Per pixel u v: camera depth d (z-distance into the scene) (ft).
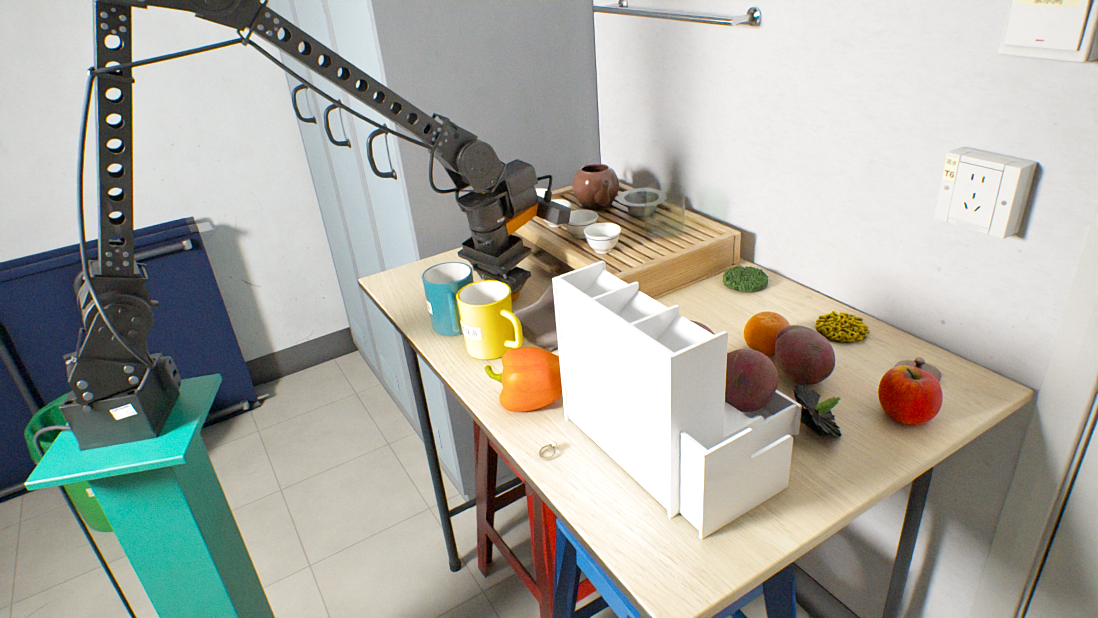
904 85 2.922
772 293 3.658
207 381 3.144
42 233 5.964
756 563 2.183
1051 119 2.494
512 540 5.358
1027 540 3.052
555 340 3.385
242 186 6.671
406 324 3.673
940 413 2.731
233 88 6.320
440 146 3.212
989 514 3.219
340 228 6.466
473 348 3.298
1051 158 2.534
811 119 3.377
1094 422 2.719
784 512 2.354
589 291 2.646
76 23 5.563
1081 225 2.519
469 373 3.227
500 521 5.537
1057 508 2.930
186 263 6.277
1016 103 2.576
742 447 2.205
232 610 3.274
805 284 3.744
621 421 2.479
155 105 6.051
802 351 2.831
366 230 5.605
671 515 2.365
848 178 3.302
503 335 3.271
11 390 5.919
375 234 5.399
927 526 3.551
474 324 3.215
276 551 5.448
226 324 6.670
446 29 4.110
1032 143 2.572
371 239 5.555
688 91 4.053
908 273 3.185
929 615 3.729
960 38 2.673
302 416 6.957
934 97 2.830
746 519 2.340
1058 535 2.971
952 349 3.116
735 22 3.361
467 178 3.297
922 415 2.597
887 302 3.332
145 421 2.763
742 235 4.043
